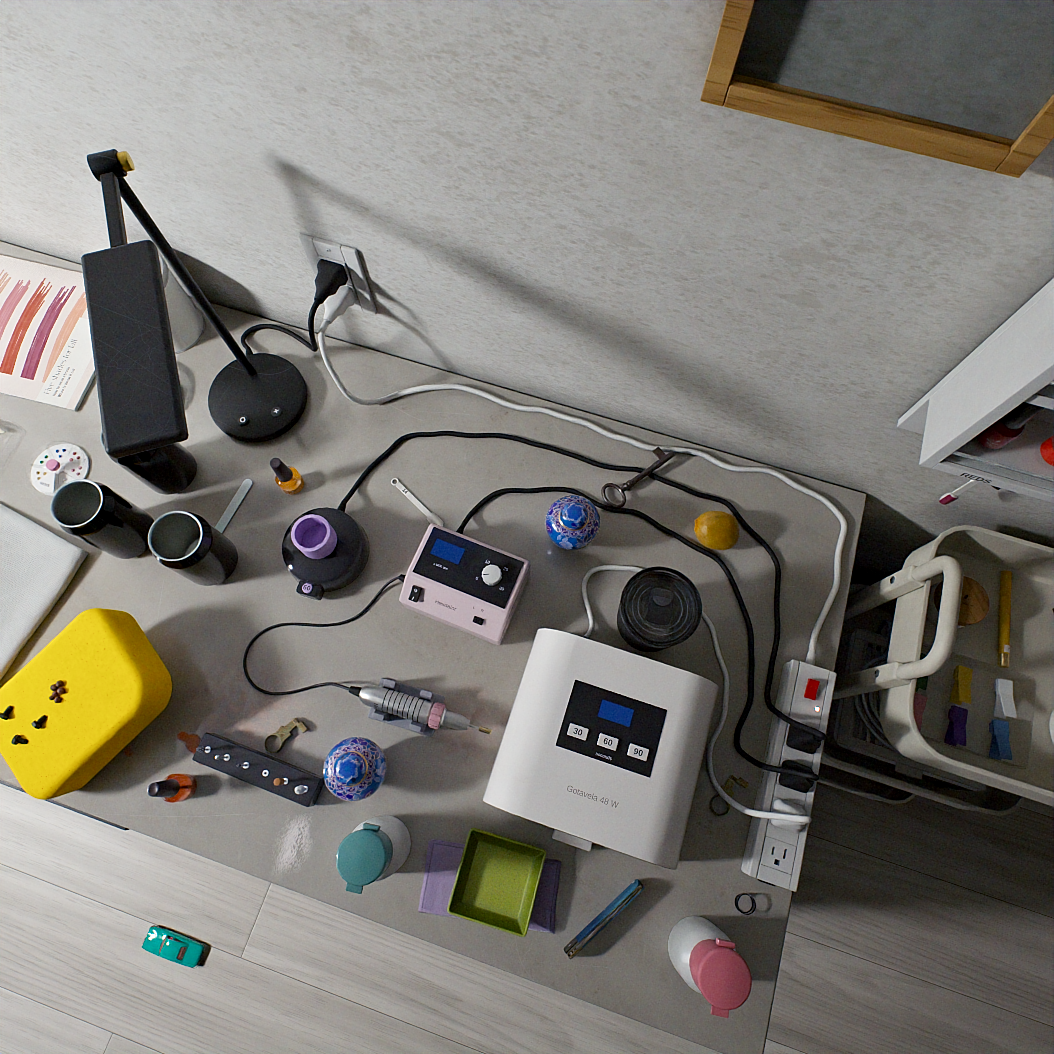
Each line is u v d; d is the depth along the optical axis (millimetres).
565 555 875
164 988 1372
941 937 1402
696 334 721
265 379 933
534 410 933
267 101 614
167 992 1370
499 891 746
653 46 462
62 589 851
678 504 896
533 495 900
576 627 846
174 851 1450
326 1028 1351
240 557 873
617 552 876
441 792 786
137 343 547
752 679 818
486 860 756
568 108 525
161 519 763
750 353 721
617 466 907
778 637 835
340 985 1374
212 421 933
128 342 547
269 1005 1363
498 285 751
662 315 710
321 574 822
